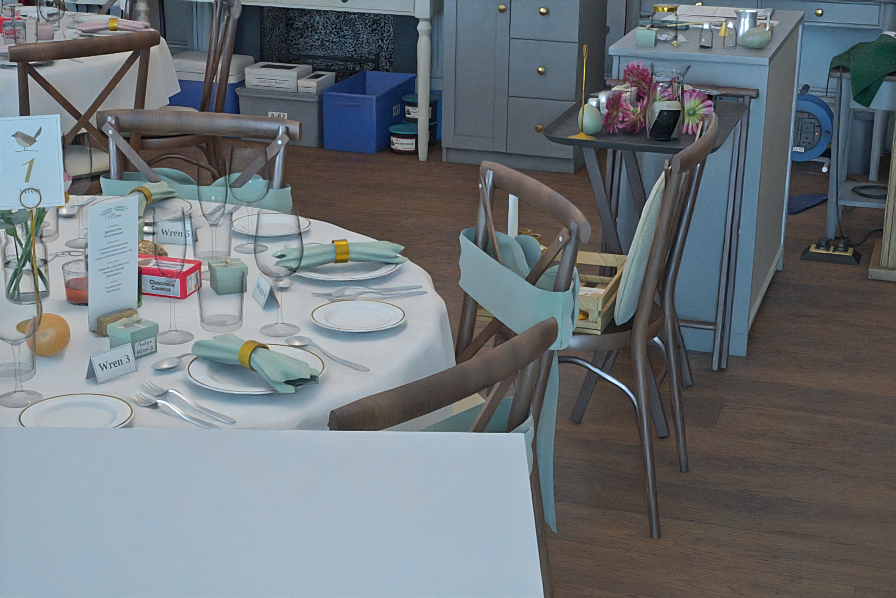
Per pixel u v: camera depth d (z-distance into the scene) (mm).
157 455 1542
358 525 1408
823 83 7304
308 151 7128
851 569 3505
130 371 2441
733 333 4739
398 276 2921
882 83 5720
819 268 5594
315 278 2853
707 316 4748
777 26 4999
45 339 2474
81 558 1343
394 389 2050
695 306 4750
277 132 3570
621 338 3570
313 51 8326
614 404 4380
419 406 2076
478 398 3098
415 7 6784
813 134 6909
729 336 4623
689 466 4002
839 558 3553
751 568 3501
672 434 4191
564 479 3918
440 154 7115
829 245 5720
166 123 3626
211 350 2447
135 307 2653
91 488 1471
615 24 7513
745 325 4720
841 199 5896
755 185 4589
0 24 5344
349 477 1502
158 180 3622
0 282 2851
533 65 6708
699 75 4545
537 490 3022
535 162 6865
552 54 6670
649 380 4126
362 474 1509
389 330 2645
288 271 2938
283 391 2329
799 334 4943
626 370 4626
